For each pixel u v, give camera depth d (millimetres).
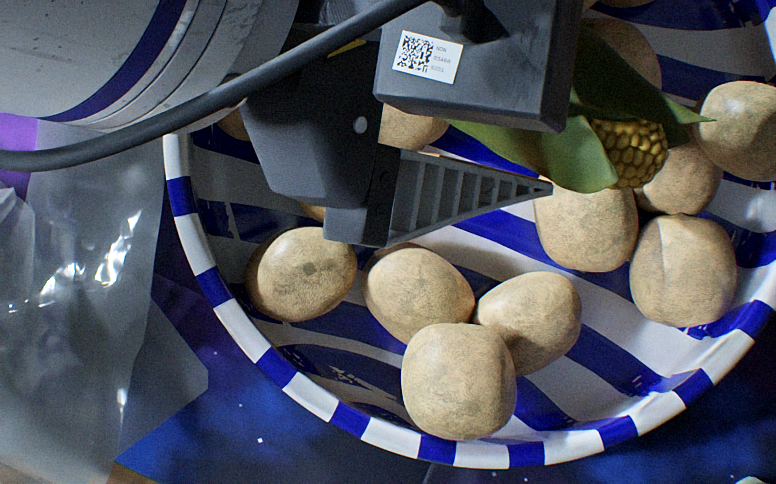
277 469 761
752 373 762
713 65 760
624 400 745
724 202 756
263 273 710
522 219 756
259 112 535
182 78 458
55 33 423
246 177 758
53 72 435
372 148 543
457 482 760
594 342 753
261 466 761
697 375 699
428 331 695
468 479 760
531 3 429
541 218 727
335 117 530
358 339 754
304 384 699
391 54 440
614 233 712
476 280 755
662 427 761
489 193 604
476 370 680
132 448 762
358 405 746
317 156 529
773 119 677
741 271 750
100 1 425
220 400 763
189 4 443
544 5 428
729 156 690
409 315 709
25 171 410
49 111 457
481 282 755
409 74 438
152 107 465
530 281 717
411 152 567
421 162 572
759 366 762
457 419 677
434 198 579
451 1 400
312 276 706
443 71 435
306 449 762
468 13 418
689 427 761
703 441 760
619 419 701
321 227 722
